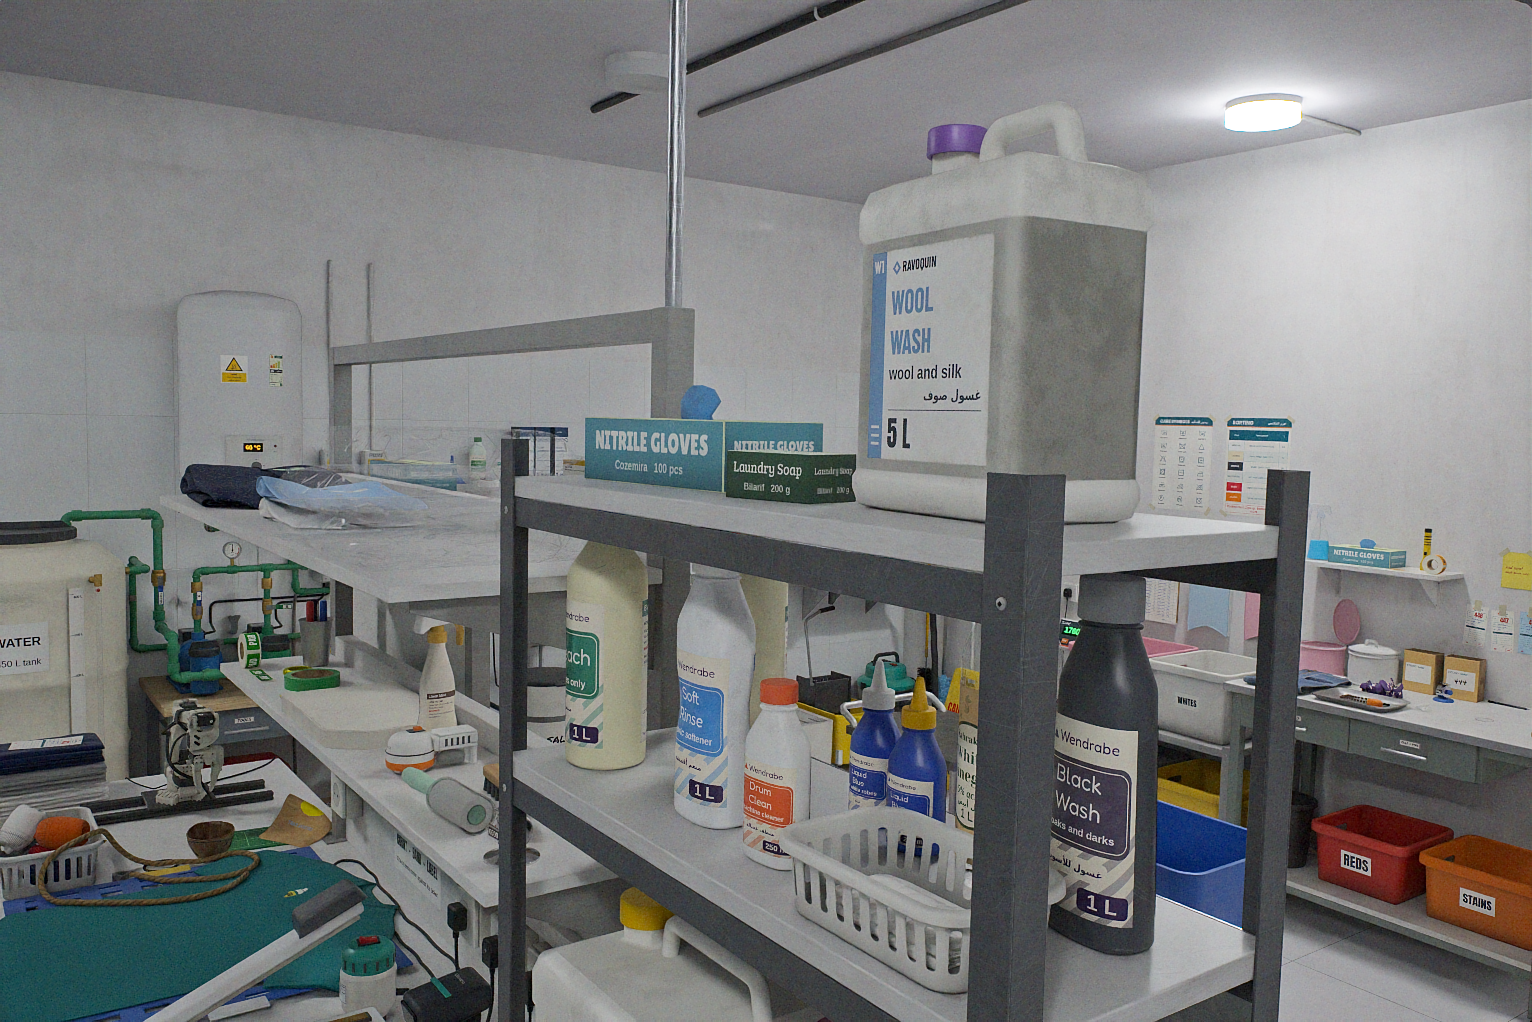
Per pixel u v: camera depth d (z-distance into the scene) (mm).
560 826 1187
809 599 6480
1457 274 4425
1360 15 3402
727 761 1065
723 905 947
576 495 1138
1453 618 4470
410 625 2531
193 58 4079
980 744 707
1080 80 4107
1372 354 4691
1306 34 3576
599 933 1483
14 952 2062
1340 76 3994
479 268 5351
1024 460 788
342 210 4993
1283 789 845
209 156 4690
